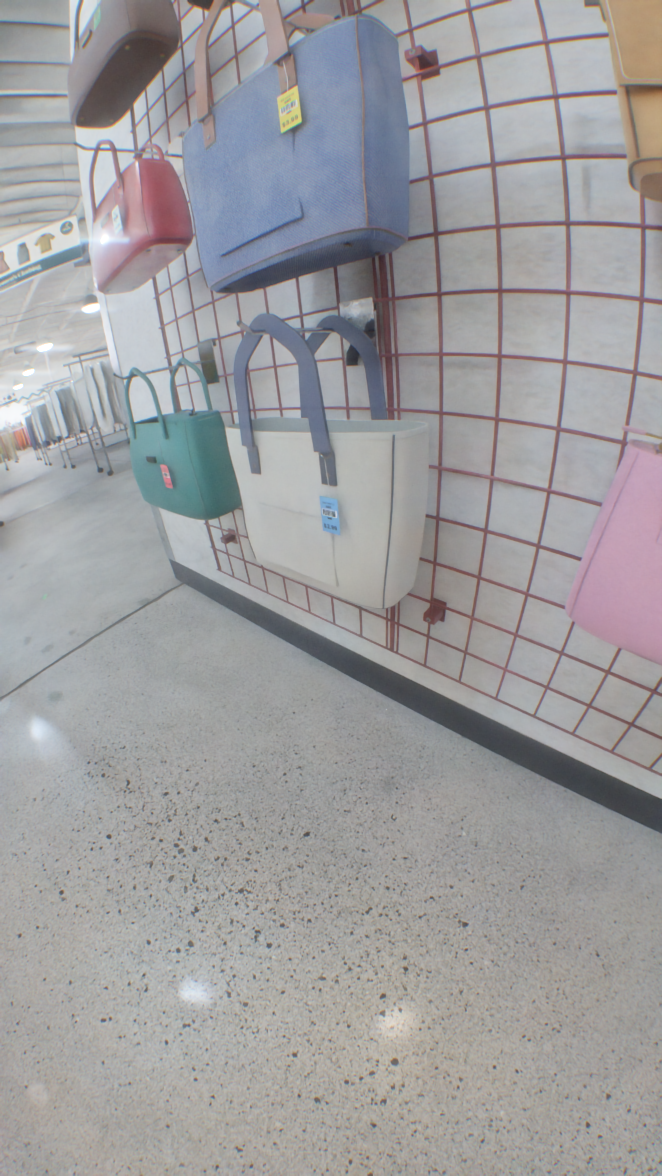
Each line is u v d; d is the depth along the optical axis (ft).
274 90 0.485
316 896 1.805
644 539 0.723
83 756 2.669
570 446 1.218
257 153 0.657
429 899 1.719
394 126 0.535
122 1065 0.960
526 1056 0.925
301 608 2.923
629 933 1.269
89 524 7.535
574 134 0.476
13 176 7.034
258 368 1.891
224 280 1.100
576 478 1.268
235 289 1.219
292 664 3.380
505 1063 0.924
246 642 3.687
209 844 2.094
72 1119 0.628
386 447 1.127
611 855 1.667
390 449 1.128
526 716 2.084
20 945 1.407
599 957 1.226
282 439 1.368
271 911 1.744
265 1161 0.618
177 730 2.866
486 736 2.408
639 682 1.458
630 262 0.683
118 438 23.461
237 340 2.012
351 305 1.330
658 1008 0.876
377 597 1.512
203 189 0.853
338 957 1.514
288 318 1.572
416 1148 0.644
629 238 0.631
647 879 1.473
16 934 1.459
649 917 1.295
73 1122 0.615
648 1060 0.676
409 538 1.407
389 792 2.309
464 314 1.183
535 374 1.153
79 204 11.889
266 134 0.610
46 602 4.855
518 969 1.307
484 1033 1.076
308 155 0.606
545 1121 0.616
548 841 1.851
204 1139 0.690
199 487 1.983
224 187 0.795
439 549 1.935
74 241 10.062
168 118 1.015
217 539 3.532
